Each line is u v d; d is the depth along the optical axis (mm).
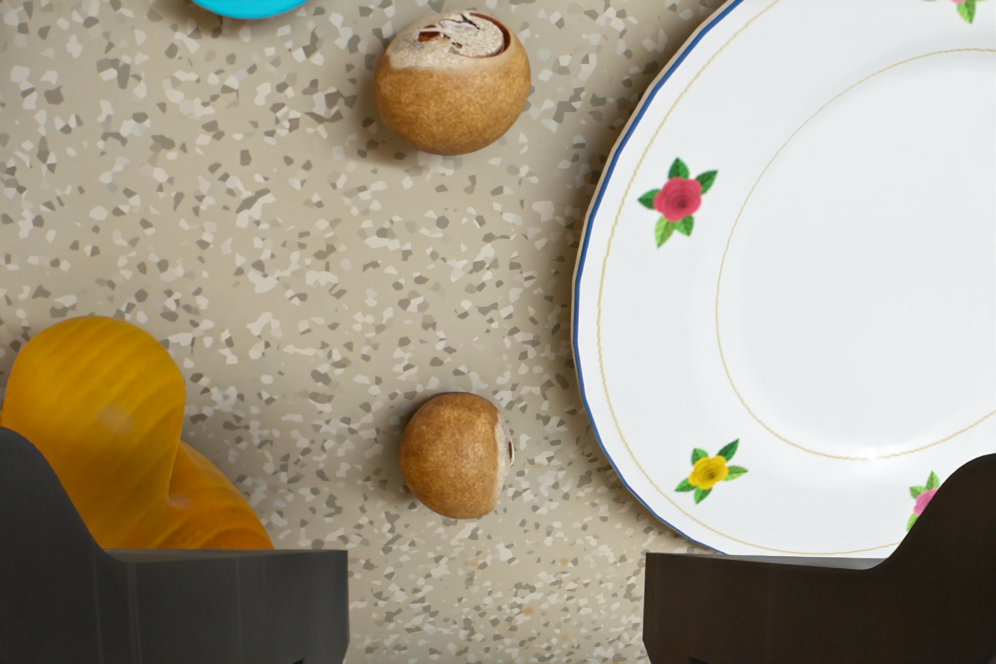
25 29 138
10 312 163
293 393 203
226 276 182
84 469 130
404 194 190
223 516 165
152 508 144
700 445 243
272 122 170
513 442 236
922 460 286
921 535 57
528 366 226
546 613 273
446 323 211
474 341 216
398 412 218
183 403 146
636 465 237
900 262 246
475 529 246
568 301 221
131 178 162
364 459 220
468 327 214
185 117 161
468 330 214
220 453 203
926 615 56
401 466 210
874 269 244
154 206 167
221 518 164
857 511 282
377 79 162
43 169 153
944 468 289
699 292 219
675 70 184
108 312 174
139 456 136
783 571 75
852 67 203
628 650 297
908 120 223
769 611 78
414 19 171
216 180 171
